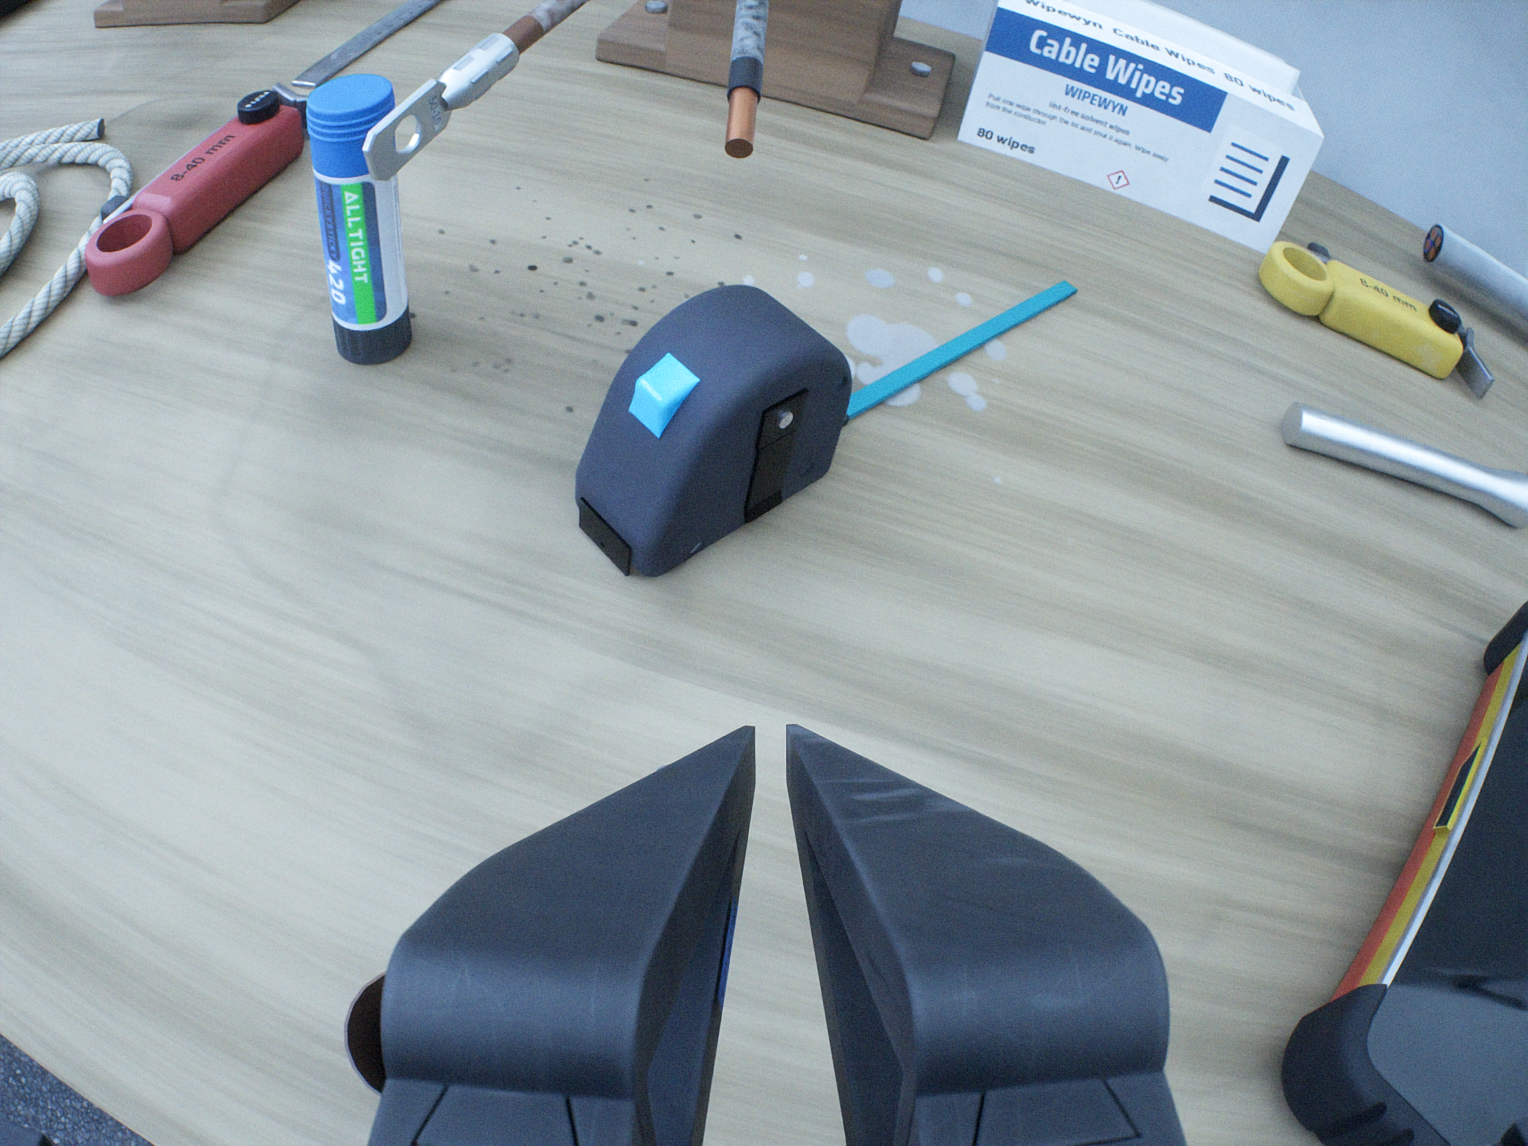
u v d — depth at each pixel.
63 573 0.250
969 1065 0.066
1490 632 0.321
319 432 0.294
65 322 0.310
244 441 0.288
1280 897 0.246
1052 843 0.249
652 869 0.089
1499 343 0.468
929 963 0.070
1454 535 0.350
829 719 0.262
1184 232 0.446
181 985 0.193
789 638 0.275
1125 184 0.450
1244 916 0.242
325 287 0.334
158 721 0.230
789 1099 0.203
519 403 0.312
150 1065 0.179
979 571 0.298
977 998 0.067
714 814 0.104
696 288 0.358
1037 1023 0.066
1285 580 0.317
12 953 0.183
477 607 0.266
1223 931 0.239
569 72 0.450
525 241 0.362
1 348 0.290
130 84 0.425
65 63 0.447
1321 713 0.286
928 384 0.345
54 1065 0.170
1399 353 0.414
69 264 0.314
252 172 0.354
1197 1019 0.223
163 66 0.438
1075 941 0.070
